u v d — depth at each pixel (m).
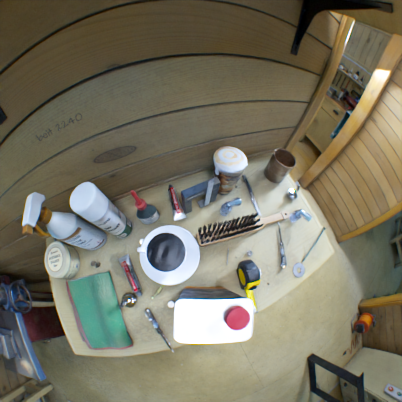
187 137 0.358
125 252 0.378
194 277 0.358
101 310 0.281
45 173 0.241
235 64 0.223
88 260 0.357
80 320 0.261
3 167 0.141
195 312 0.170
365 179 0.826
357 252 1.198
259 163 0.538
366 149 0.731
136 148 0.323
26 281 0.769
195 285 0.349
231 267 0.372
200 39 0.164
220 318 0.166
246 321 0.149
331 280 1.086
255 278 0.298
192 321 0.163
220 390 0.613
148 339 0.274
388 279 0.886
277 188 0.490
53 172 0.254
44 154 0.207
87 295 0.302
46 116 0.155
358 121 0.673
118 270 0.354
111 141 0.277
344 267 1.134
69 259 0.307
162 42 0.152
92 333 0.249
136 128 0.279
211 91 0.267
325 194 1.346
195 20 0.128
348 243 1.261
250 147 0.495
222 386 0.642
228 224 0.393
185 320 0.164
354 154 0.875
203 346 0.872
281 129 0.462
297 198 0.475
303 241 0.404
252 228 0.370
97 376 0.543
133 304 0.302
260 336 0.900
